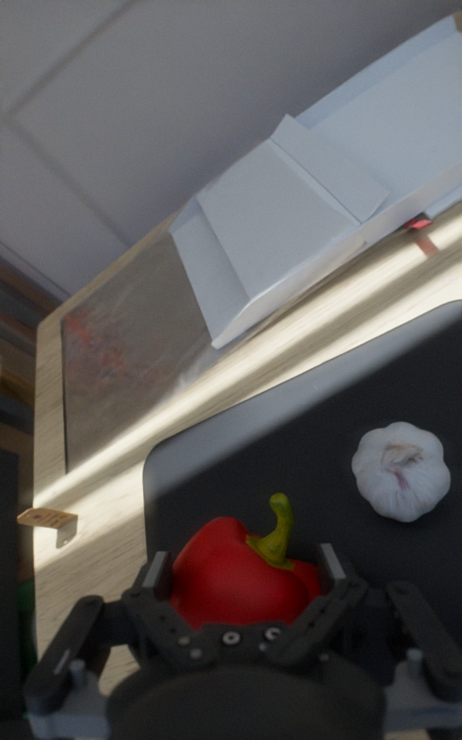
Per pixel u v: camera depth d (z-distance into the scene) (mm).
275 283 328
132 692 113
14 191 514
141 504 335
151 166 541
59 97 450
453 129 325
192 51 450
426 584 201
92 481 380
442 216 302
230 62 468
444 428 232
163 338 419
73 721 111
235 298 376
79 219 567
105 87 456
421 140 339
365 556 224
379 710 101
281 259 336
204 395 352
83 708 114
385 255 316
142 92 471
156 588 175
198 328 397
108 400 422
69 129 480
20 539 1229
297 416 289
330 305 323
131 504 341
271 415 301
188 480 315
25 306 631
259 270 345
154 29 423
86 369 471
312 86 512
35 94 440
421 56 394
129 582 307
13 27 384
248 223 383
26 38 396
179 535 297
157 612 145
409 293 289
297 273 322
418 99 366
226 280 395
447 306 264
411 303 285
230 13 428
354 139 389
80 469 397
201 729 72
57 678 118
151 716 80
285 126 414
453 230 292
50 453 435
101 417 416
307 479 264
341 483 251
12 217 537
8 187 508
